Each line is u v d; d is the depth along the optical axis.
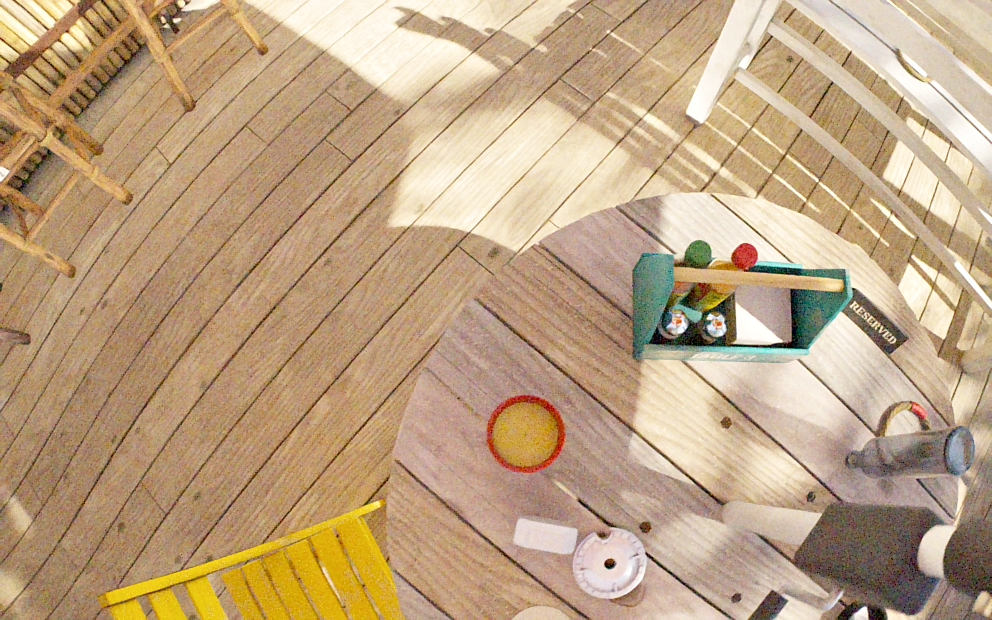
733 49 1.298
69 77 1.507
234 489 1.441
